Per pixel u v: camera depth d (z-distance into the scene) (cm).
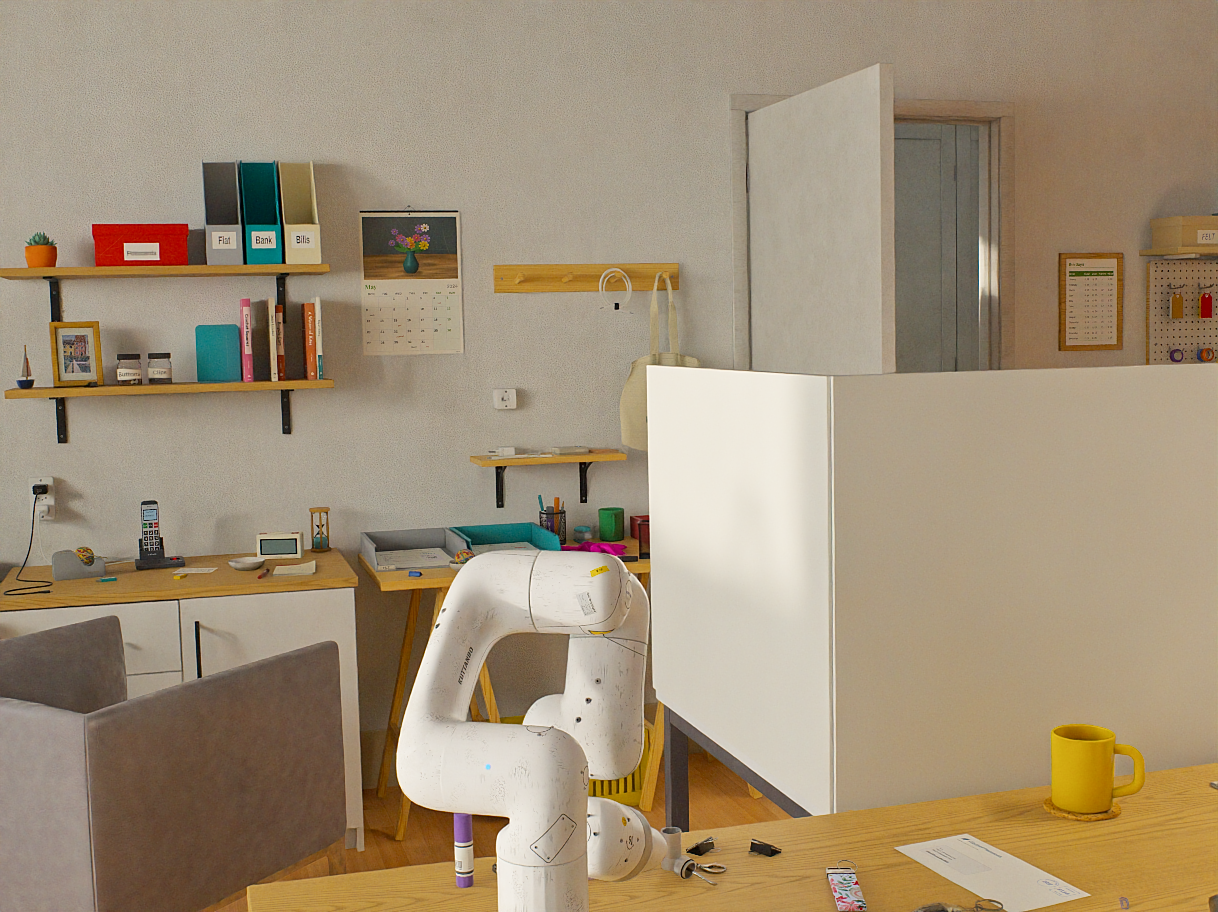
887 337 373.5
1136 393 197.6
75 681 311.9
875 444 186.8
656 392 250.6
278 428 419.8
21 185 395.1
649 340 449.4
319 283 419.9
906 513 188.9
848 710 188.7
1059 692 197.8
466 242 431.0
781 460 199.8
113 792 249.7
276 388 395.8
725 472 220.6
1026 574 194.8
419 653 436.7
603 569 136.0
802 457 193.0
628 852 139.9
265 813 283.8
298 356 419.8
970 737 194.3
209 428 414.3
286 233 394.3
